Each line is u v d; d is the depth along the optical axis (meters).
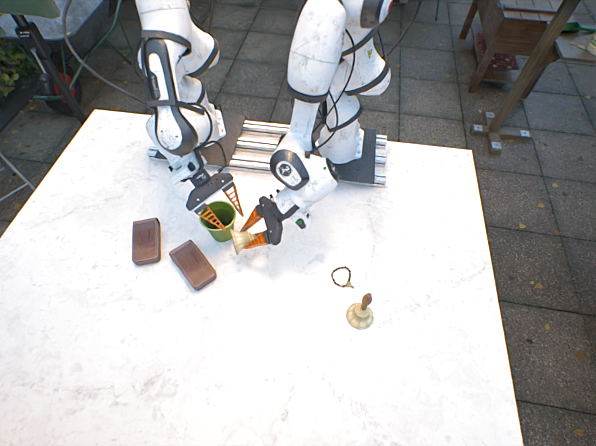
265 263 1.136
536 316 1.864
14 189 2.335
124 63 3.149
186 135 0.814
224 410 0.900
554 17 1.956
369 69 0.997
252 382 0.937
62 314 1.039
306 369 0.956
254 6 3.754
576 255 2.072
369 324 1.018
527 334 1.811
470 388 0.931
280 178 0.873
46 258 1.143
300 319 1.034
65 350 0.981
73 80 2.633
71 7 2.793
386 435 0.871
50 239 1.184
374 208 1.262
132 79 3.020
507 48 2.584
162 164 1.377
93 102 2.845
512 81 2.794
